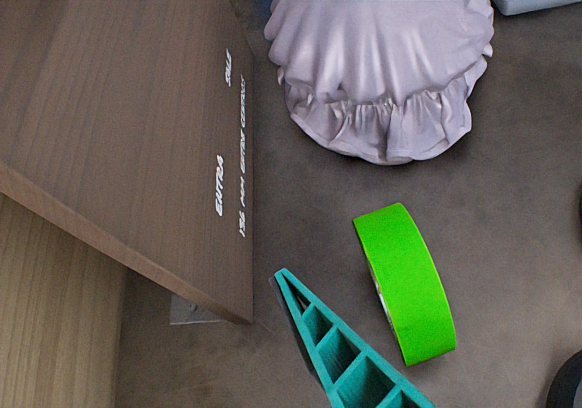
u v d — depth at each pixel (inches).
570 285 12.93
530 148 15.34
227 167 15.01
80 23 7.67
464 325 13.37
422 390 12.86
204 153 13.14
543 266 13.44
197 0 14.16
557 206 14.14
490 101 16.65
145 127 9.81
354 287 14.89
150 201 9.62
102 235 7.86
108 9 8.68
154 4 10.90
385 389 2.87
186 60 12.65
